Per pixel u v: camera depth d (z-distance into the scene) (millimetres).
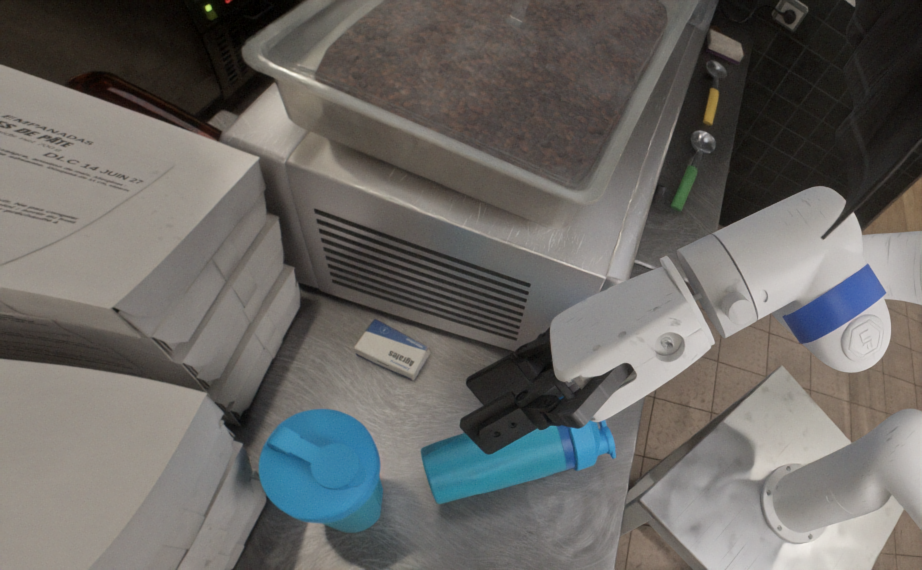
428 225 413
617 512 608
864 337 397
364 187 374
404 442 496
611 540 588
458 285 488
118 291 223
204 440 243
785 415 837
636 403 690
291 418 316
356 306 518
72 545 181
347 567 410
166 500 214
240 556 350
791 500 699
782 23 1440
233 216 302
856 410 2195
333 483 304
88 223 227
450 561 474
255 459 392
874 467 563
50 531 179
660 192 725
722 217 2175
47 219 218
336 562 405
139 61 794
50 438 191
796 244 356
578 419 287
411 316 535
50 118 238
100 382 208
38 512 180
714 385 1825
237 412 388
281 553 375
